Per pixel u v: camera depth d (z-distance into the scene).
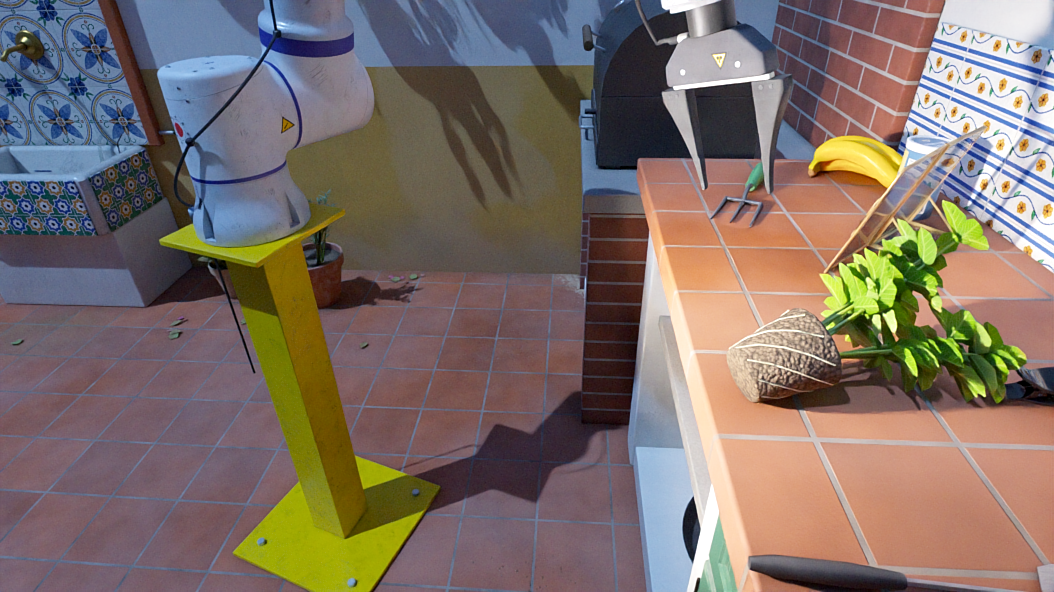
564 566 1.409
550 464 1.682
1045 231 0.859
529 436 1.777
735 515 0.508
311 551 1.441
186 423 1.851
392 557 1.425
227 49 2.202
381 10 2.090
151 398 1.955
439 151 2.356
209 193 0.961
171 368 2.092
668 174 1.216
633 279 1.528
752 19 2.017
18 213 2.184
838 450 0.565
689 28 0.616
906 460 0.553
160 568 1.420
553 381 1.993
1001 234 0.949
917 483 0.529
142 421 1.861
